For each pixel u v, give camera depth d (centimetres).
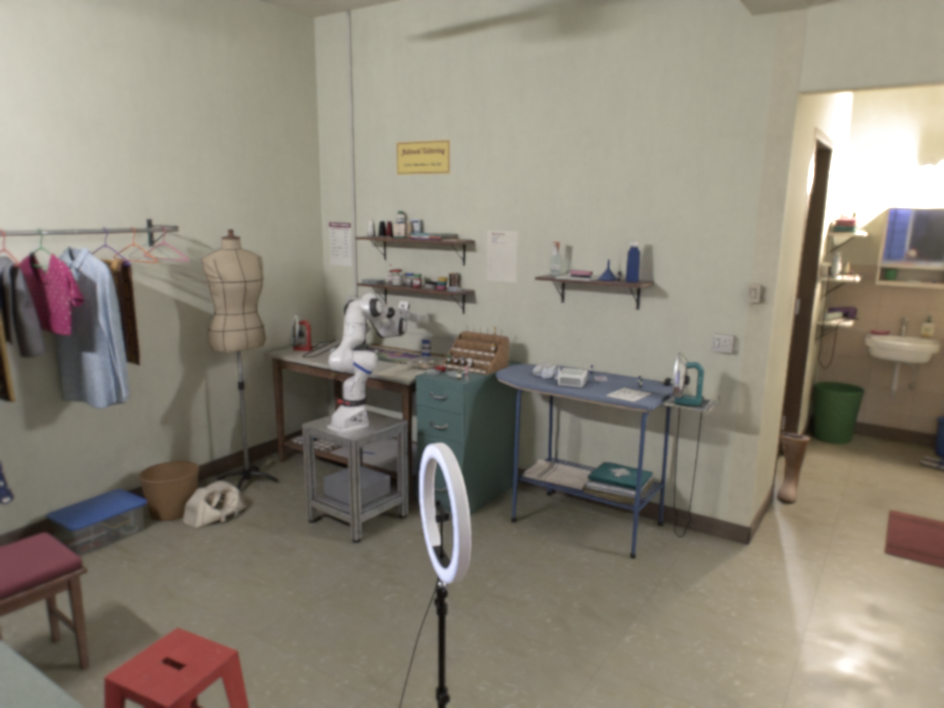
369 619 277.0
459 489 133.8
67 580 233.4
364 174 441.0
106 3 332.2
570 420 387.7
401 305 404.3
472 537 346.6
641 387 337.1
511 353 402.0
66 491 347.3
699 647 261.7
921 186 464.7
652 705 230.9
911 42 269.3
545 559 325.8
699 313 335.6
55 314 300.9
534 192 374.5
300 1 406.0
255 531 350.3
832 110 397.6
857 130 479.7
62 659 250.6
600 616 280.9
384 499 355.5
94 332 312.5
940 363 476.4
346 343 342.1
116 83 341.2
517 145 375.1
